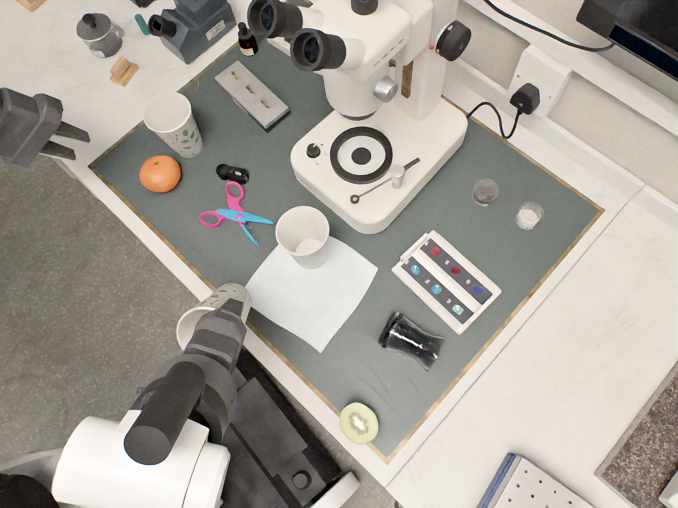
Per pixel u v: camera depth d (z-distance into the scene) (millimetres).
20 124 691
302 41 505
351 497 1519
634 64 694
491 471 744
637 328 801
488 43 866
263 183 925
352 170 852
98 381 1678
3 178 1963
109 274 1804
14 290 1804
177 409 400
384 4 572
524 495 662
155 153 959
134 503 386
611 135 819
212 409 464
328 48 489
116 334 1729
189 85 1008
